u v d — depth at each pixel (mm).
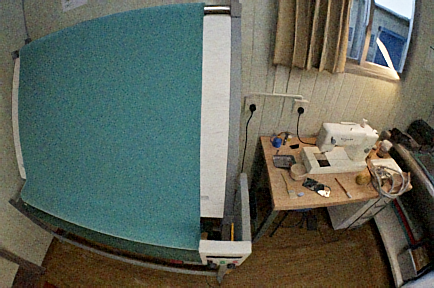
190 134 646
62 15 701
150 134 656
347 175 835
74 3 663
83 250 1036
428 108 851
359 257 906
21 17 621
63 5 659
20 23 637
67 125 680
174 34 592
